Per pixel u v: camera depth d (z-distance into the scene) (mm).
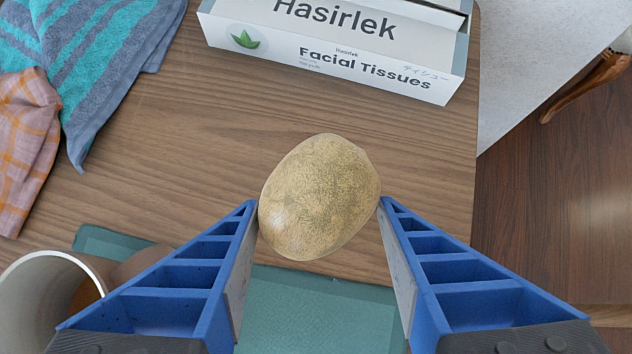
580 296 932
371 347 244
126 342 70
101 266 178
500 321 89
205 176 283
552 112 1049
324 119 300
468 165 290
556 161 1062
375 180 123
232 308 93
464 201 281
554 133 1093
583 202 1021
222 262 100
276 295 255
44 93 255
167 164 285
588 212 1011
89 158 286
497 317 89
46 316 205
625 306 392
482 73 485
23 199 268
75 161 268
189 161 287
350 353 242
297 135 295
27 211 265
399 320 251
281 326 248
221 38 306
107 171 282
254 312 250
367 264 264
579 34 369
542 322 80
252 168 286
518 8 364
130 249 262
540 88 480
